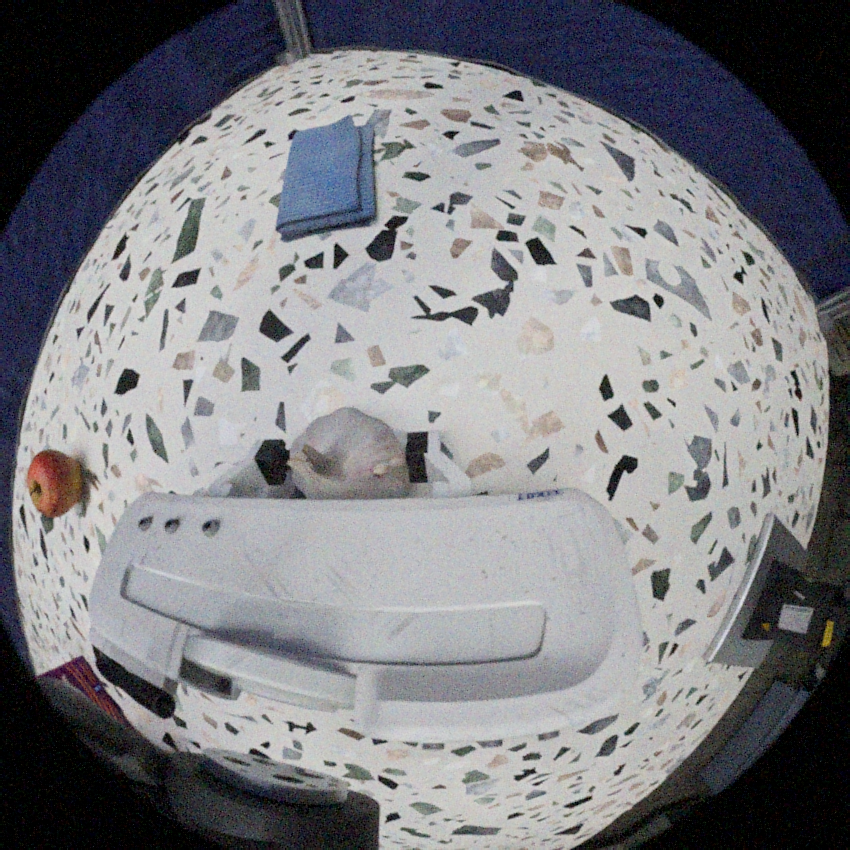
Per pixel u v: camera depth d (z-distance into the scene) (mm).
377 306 192
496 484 182
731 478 182
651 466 183
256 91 230
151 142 188
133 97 106
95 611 61
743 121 105
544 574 78
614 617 60
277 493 180
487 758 159
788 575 146
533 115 218
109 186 178
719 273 202
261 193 204
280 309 192
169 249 199
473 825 145
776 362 194
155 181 212
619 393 188
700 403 188
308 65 236
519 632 68
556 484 182
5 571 135
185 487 180
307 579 82
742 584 169
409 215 200
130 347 190
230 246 198
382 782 155
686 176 217
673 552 177
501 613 73
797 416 189
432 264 195
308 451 112
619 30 98
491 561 83
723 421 187
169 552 87
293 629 72
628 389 188
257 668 50
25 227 87
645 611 173
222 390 186
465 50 217
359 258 196
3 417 148
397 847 136
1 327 110
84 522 174
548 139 213
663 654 168
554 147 212
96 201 172
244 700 163
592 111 224
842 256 112
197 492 180
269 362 188
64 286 196
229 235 199
